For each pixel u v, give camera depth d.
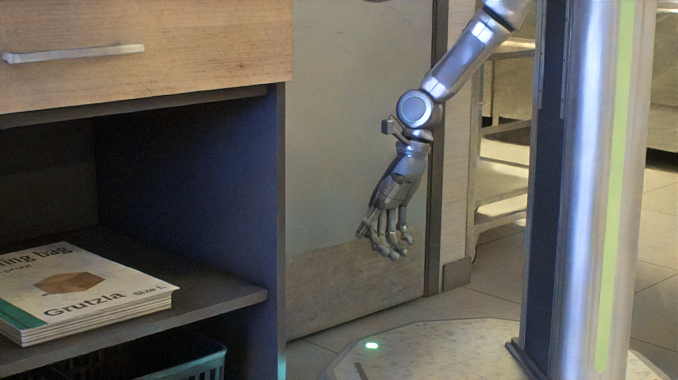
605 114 1.458
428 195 2.730
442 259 2.822
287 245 2.397
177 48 1.390
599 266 1.512
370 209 1.882
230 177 1.673
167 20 1.370
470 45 1.834
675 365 2.341
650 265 3.092
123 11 1.320
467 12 2.711
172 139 1.777
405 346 1.784
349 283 2.570
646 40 1.444
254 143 1.615
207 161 1.713
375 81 2.509
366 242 2.587
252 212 1.646
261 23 1.486
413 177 1.896
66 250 1.722
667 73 4.280
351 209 2.529
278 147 1.579
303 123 2.364
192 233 1.777
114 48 1.273
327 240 2.488
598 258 1.509
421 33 2.597
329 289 2.522
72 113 1.339
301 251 2.433
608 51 1.437
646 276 2.987
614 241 1.507
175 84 1.398
